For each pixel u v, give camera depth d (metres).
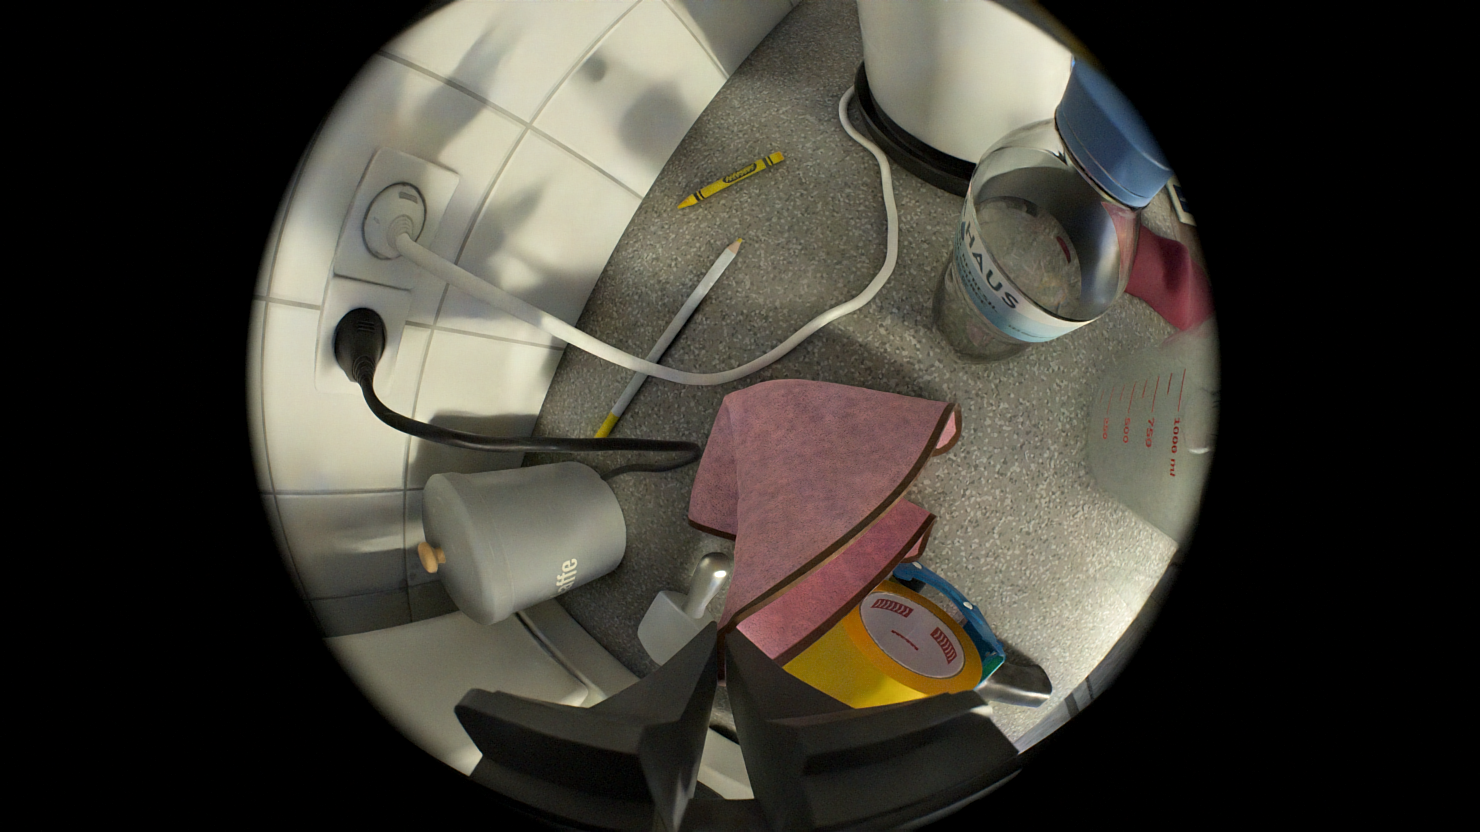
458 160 0.164
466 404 0.268
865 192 0.244
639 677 0.292
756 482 0.200
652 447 0.208
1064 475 0.178
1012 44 0.080
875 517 0.136
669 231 0.304
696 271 0.291
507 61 0.141
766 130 0.277
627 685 0.261
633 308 0.312
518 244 0.242
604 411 0.317
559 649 0.262
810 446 0.210
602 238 0.307
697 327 0.287
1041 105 0.112
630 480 0.303
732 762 0.209
